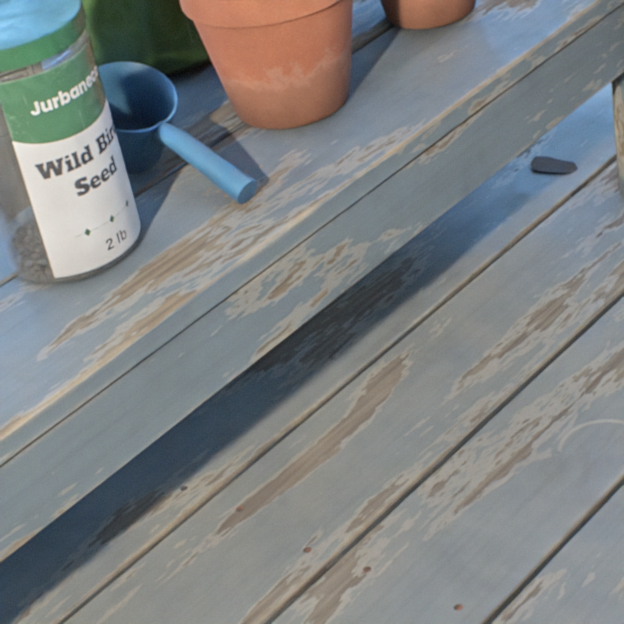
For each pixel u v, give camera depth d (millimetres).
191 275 1168
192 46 1431
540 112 1416
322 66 1297
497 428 1346
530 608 1171
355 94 1361
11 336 1142
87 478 1119
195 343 1164
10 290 1194
